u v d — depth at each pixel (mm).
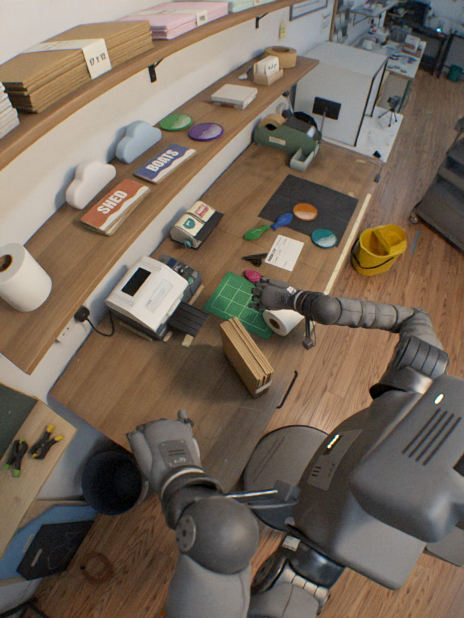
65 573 1373
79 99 370
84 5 444
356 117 1542
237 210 1272
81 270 617
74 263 626
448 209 2060
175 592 204
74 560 1413
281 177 1365
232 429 898
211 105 903
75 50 343
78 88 380
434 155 2913
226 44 925
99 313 1072
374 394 575
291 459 1437
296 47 1401
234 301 1079
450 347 1940
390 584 333
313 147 1359
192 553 219
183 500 268
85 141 679
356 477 277
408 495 233
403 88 2157
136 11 558
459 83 4088
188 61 825
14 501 755
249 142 1511
